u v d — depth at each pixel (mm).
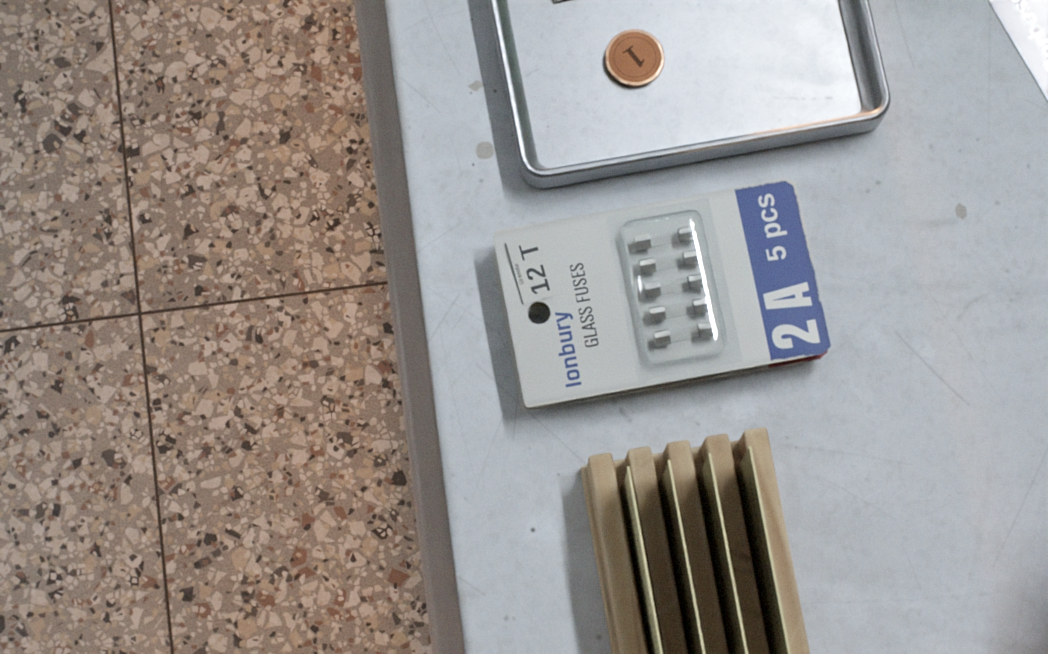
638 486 724
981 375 759
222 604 1656
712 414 755
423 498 925
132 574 1661
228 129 1735
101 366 1694
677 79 777
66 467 1678
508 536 746
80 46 1749
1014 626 741
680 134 773
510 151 775
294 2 1757
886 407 756
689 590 697
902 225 770
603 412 755
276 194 1724
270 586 1659
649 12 783
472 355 759
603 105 775
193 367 1695
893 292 765
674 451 726
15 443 1681
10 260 1712
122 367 1694
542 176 755
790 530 747
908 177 773
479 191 771
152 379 1692
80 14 1754
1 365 1694
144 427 1684
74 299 1705
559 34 781
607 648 738
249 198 1723
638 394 757
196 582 1660
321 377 1693
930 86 780
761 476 725
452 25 784
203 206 1722
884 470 751
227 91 1741
